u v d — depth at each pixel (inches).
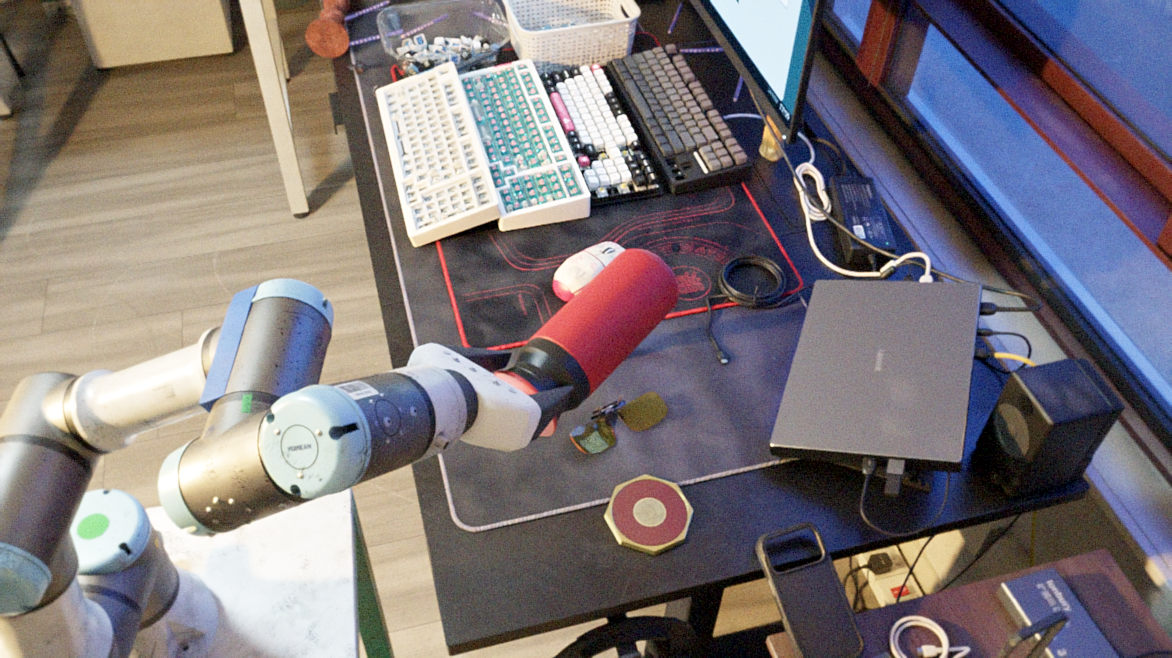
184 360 28.21
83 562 35.82
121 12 116.52
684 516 46.71
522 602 43.92
